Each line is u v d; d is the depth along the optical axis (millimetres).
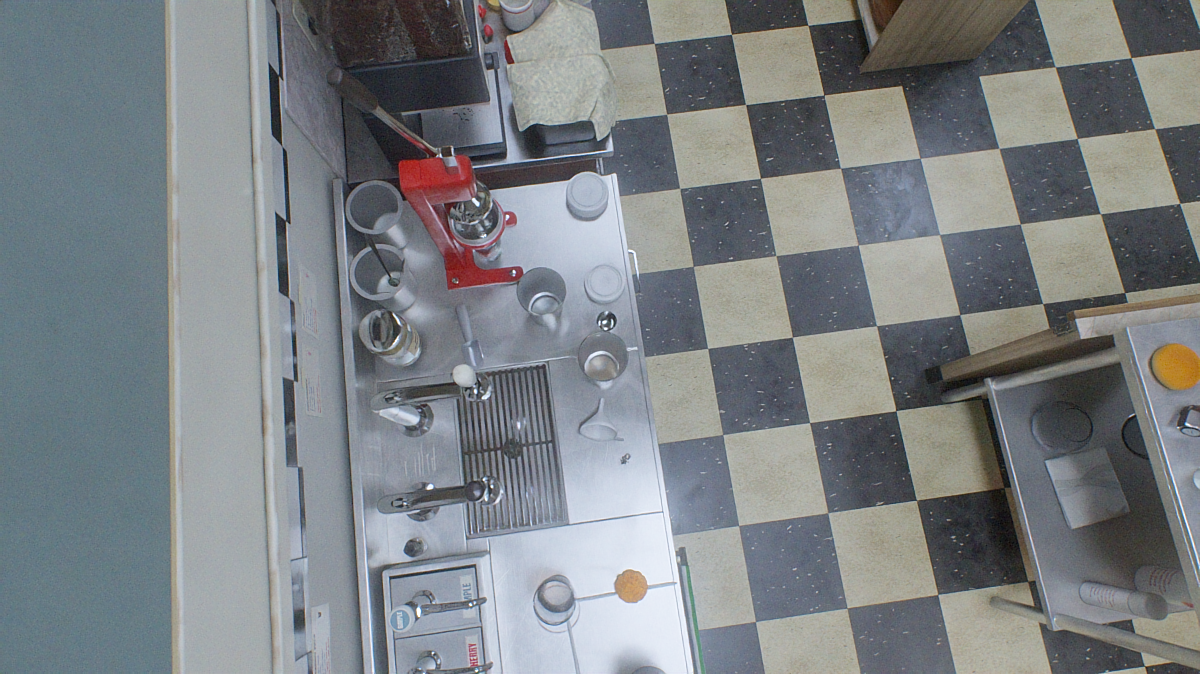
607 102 1577
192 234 355
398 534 1465
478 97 1360
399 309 1550
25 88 252
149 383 302
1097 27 2707
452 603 1220
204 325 355
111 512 267
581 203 1586
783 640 2232
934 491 2333
